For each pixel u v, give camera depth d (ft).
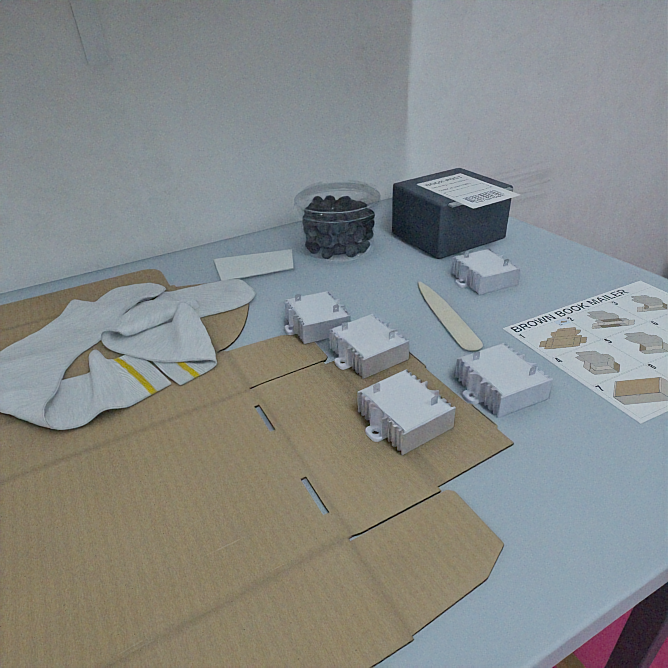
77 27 1.886
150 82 2.083
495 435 1.348
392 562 1.069
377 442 1.348
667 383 1.495
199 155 2.305
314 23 2.279
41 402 1.476
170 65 2.089
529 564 1.063
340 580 1.043
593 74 3.216
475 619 0.979
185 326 1.731
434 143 2.886
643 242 4.400
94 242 2.267
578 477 1.237
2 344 1.835
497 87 2.913
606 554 1.074
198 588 1.047
